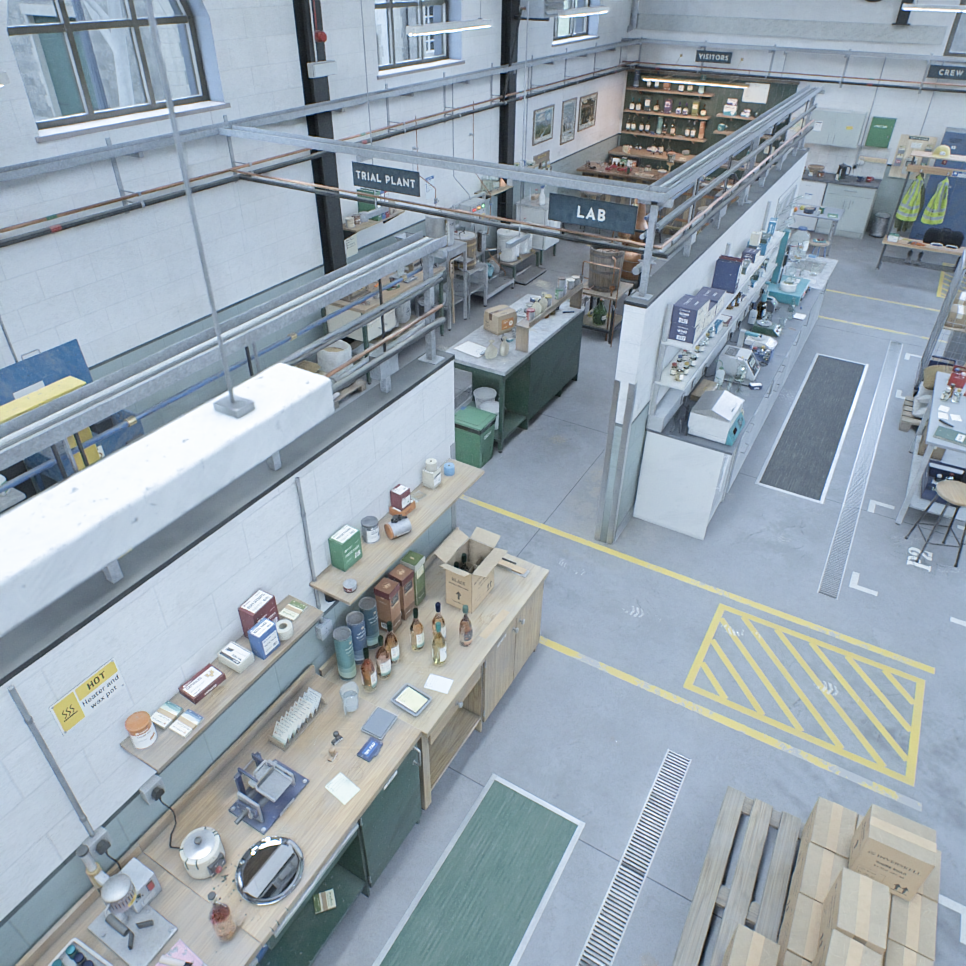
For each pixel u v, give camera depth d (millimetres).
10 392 5513
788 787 4279
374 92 7784
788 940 3196
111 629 2636
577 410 7840
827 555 5956
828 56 12145
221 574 3057
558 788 4264
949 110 11681
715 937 3619
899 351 9093
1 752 2393
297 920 3522
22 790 2510
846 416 7773
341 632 3794
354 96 7543
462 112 9280
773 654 5100
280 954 3402
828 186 12565
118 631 2667
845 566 5849
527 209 11216
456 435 6809
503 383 6704
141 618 2745
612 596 5554
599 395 8113
